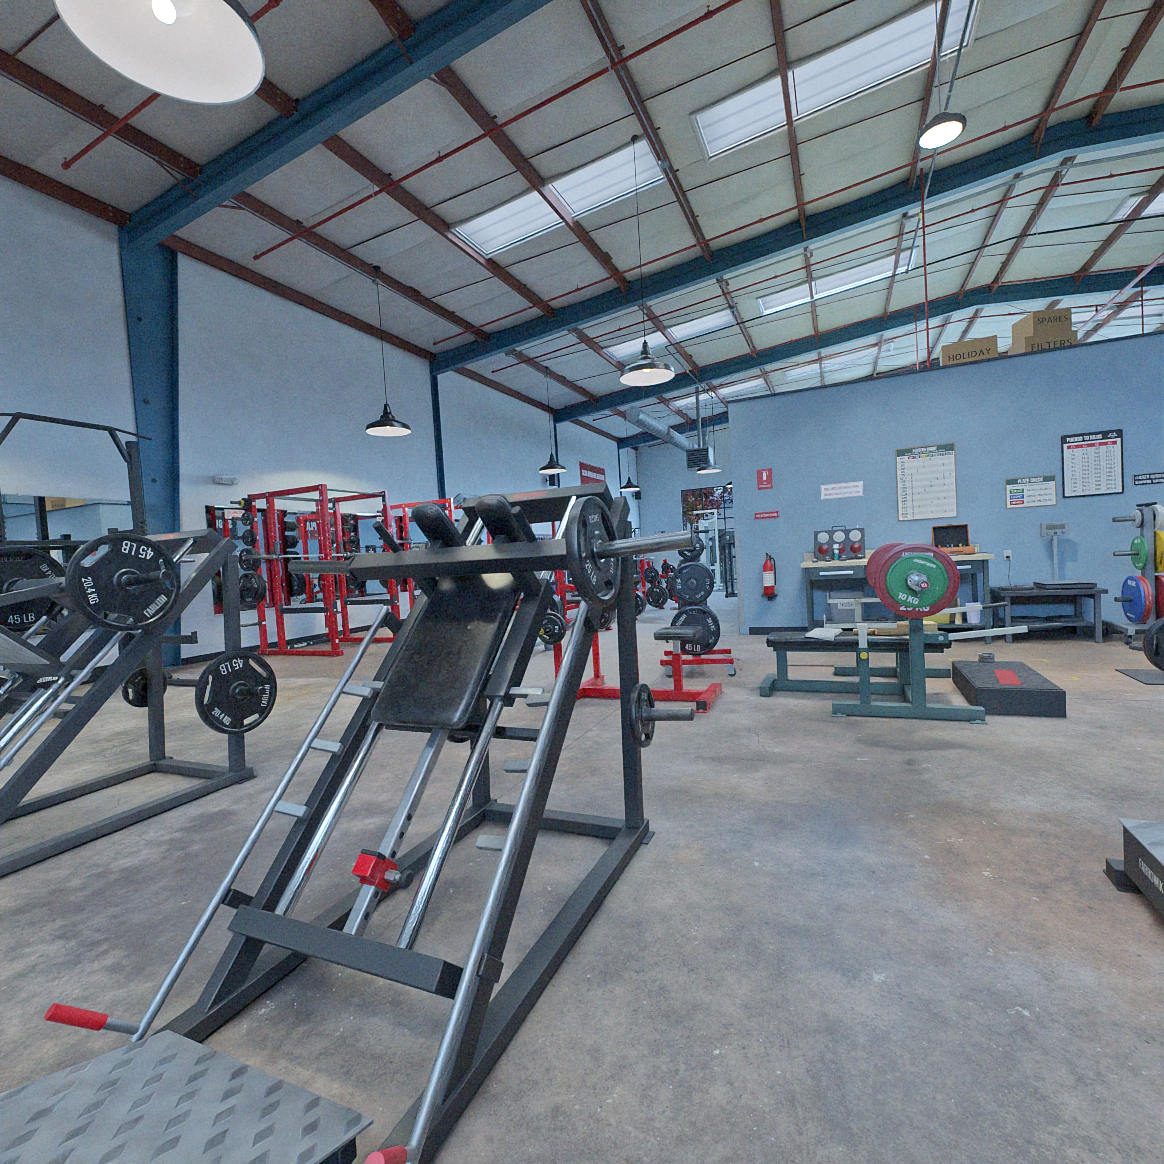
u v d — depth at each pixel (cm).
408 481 1204.5
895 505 669.7
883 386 667.0
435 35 542.1
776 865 205.6
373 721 182.0
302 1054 137.4
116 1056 122.3
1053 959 152.8
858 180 885.3
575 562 158.3
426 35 542.6
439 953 170.1
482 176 754.9
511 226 878.7
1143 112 796.8
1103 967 148.9
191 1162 95.0
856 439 681.6
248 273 881.5
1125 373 581.4
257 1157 97.3
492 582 196.2
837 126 763.7
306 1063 134.8
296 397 962.8
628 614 227.7
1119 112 806.7
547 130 695.6
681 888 195.2
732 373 1603.6
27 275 646.9
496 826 249.4
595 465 2131.4
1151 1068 120.6
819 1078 123.0
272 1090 115.3
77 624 303.6
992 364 624.7
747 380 1823.2
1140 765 271.0
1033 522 619.0
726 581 1305.9
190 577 306.0
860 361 1799.2
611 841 230.2
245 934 146.8
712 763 306.9
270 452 914.7
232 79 268.5
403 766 331.9
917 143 472.6
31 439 644.4
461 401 1385.9
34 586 292.2
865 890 187.8
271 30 531.6
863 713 372.2
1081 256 1210.7
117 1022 134.2
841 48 650.5
